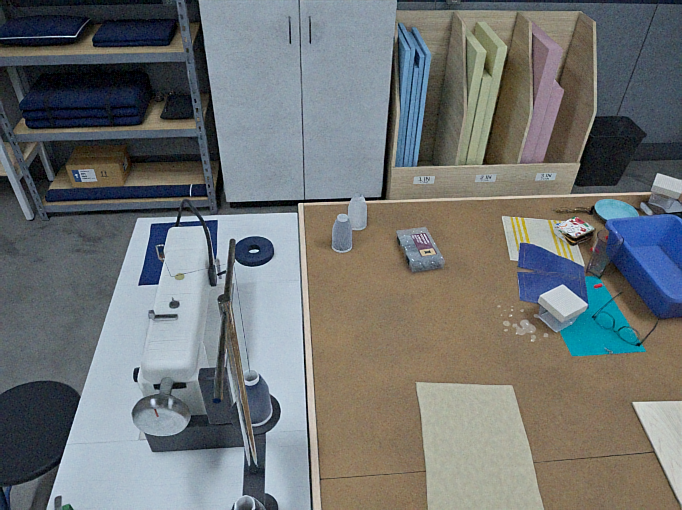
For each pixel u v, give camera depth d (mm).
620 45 3173
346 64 2646
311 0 2437
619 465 1188
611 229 1657
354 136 2910
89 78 2889
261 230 1793
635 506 1119
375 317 1511
